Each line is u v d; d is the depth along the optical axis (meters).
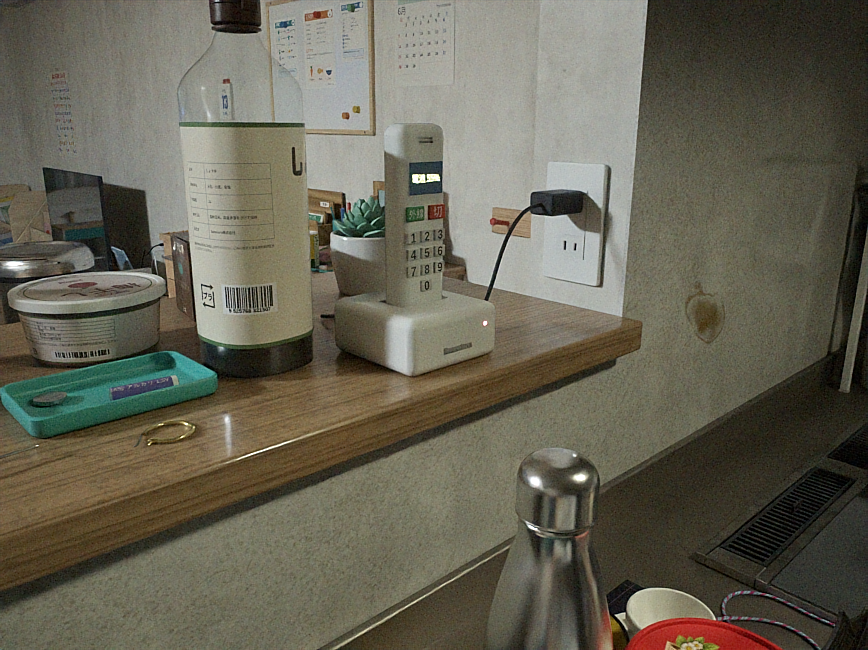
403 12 2.117
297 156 0.502
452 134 2.067
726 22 0.727
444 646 0.584
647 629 0.436
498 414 0.601
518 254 1.968
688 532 0.749
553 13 0.699
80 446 0.415
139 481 0.375
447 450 0.565
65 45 4.241
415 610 0.563
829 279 1.104
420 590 0.574
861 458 0.895
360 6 2.242
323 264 2.134
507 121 1.910
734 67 0.758
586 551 0.347
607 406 0.722
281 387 0.509
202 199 0.489
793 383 1.059
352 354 0.577
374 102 2.285
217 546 0.436
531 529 0.344
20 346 0.597
